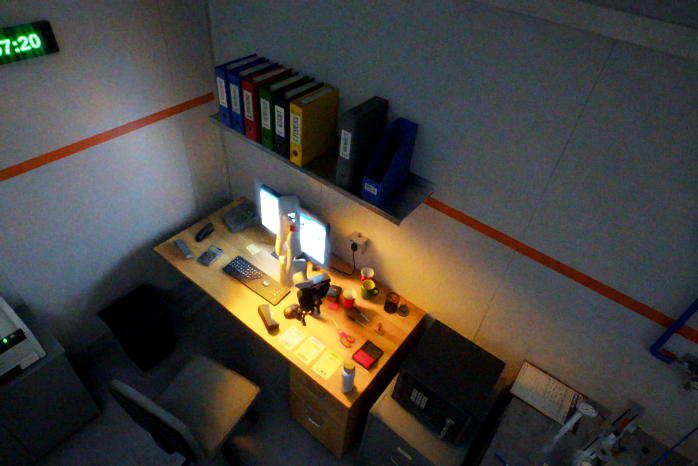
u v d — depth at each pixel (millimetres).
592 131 1520
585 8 1324
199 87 2665
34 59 1905
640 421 1998
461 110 1792
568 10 1354
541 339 2126
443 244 2222
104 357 2968
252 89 2084
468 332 2430
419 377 1937
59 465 2460
